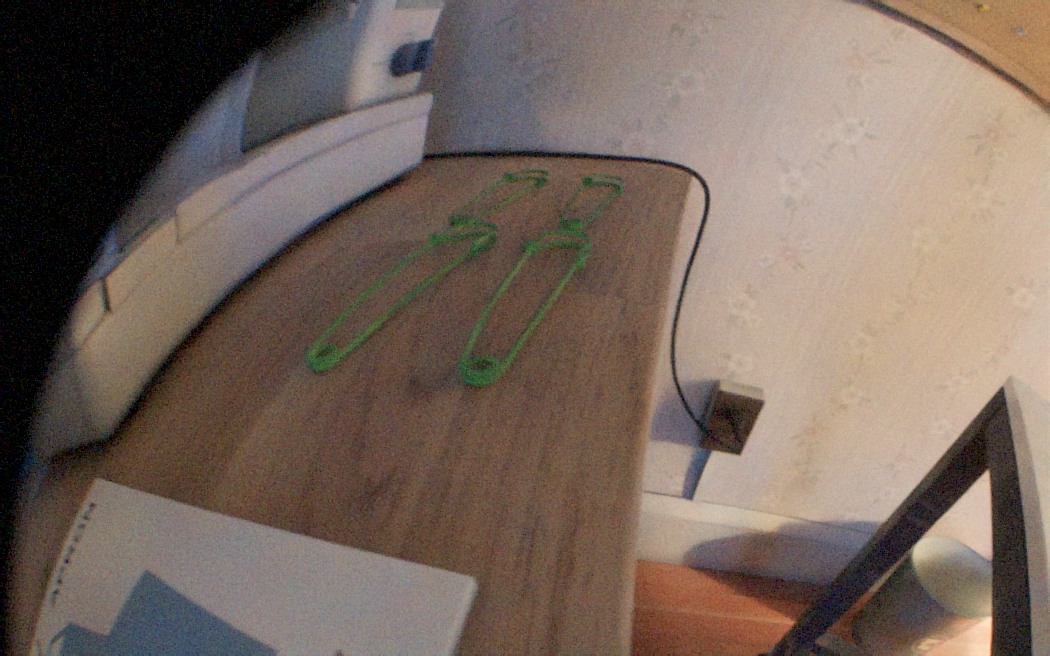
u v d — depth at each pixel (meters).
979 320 0.557
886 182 0.391
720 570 1.049
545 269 0.172
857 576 0.632
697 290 0.517
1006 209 0.401
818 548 1.001
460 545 0.101
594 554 0.113
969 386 0.663
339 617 0.077
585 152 0.334
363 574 0.084
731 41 0.231
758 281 0.512
